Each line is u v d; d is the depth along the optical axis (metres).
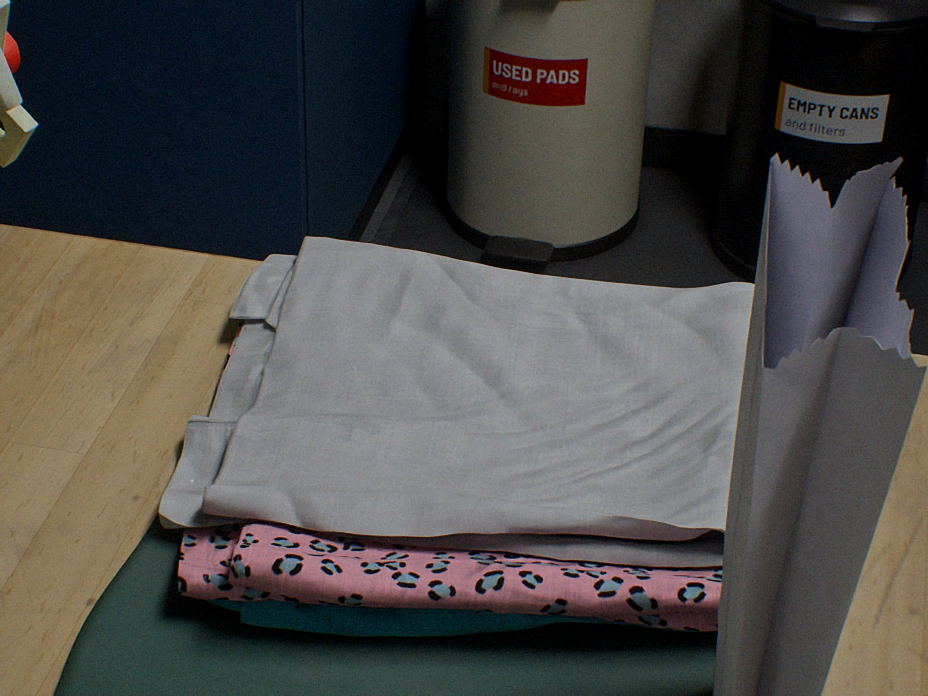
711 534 0.921
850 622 0.916
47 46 2.347
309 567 0.871
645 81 2.714
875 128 2.559
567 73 2.606
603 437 0.994
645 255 2.797
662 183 2.968
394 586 0.872
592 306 1.084
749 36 2.583
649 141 2.982
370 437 0.975
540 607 0.875
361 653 0.889
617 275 2.751
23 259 1.159
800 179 0.707
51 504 0.973
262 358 1.051
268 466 0.960
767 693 0.727
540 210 2.729
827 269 0.720
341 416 0.988
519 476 0.964
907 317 0.650
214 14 2.272
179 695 0.864
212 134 2.367
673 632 0.905
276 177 2.381
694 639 0.901
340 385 1.025
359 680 0.874
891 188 0.719
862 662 0.894
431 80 3.011
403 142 3.008
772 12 2.520
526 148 2.676
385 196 2.916
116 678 0.870
